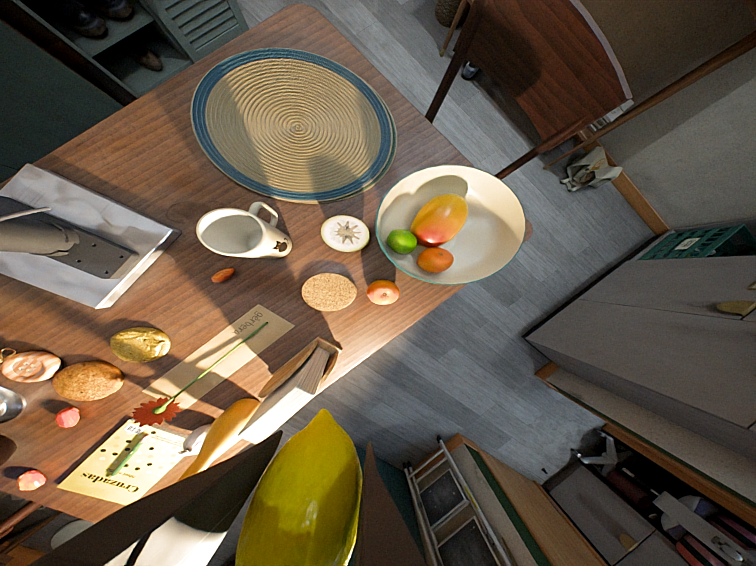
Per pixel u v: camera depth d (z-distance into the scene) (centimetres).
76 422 27.6
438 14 94.7
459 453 116.4
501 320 121.5
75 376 26.4
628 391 80.8
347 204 30.1
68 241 22.9
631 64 82.1
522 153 110.7
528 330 125.1
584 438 142.5
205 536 6.4
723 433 59.4
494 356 123.8
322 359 27.9
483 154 107.7
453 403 123.7
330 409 112.8
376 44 94.2
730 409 53.1
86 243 23.9
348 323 32.3
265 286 29.9
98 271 24.4
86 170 25.2
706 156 89.9
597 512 118.1
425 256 26.7
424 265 27.4
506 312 121.3
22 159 71.5
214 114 25.8
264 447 9.2
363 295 32.1
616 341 84.4
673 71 77.4
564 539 98.2
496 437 131.5
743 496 59.9
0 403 25.9
